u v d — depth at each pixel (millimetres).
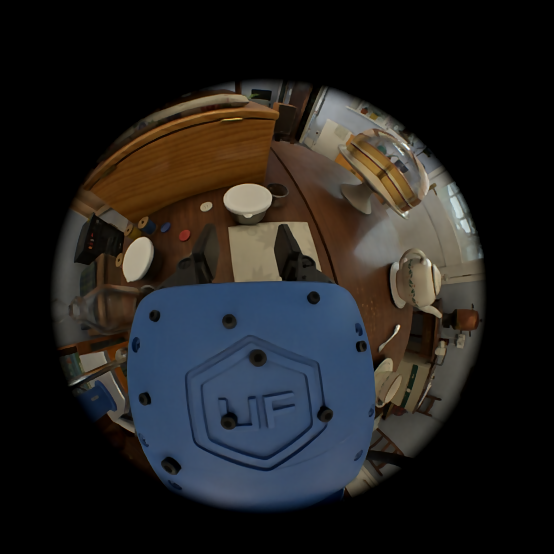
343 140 586
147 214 143
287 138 1054
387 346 222
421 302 145
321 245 197
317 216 201
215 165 118
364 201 205
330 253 200
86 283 255
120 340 521
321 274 74
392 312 228
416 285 148
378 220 243
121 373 143
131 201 92
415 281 149
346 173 243
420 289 140
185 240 160
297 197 198
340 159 712
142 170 58
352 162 108
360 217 226
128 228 112
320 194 209
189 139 55
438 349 315
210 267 76
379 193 117
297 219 193
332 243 202
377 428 559
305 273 64
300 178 204
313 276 64
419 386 381
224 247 172
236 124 55
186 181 125
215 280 168
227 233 174
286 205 192
